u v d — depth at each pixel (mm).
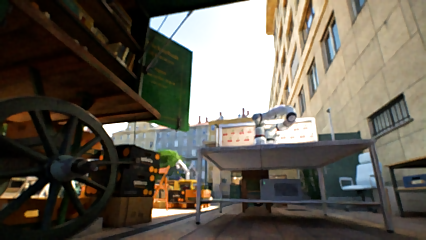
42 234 918
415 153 3170
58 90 1290
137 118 1747
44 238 925
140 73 1686
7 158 1096
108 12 1385
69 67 1023
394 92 3572
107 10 1371
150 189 1785
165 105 2100
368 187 3189
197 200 1690
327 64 6910
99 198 1277
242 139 3080
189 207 3752
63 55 943
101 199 1276
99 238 1063
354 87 4954
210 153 1807
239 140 3087
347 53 5226
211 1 1639
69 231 1049
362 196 3408
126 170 1539
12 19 770
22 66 1015
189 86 2370
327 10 6402
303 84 9802
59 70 1048
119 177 1517
